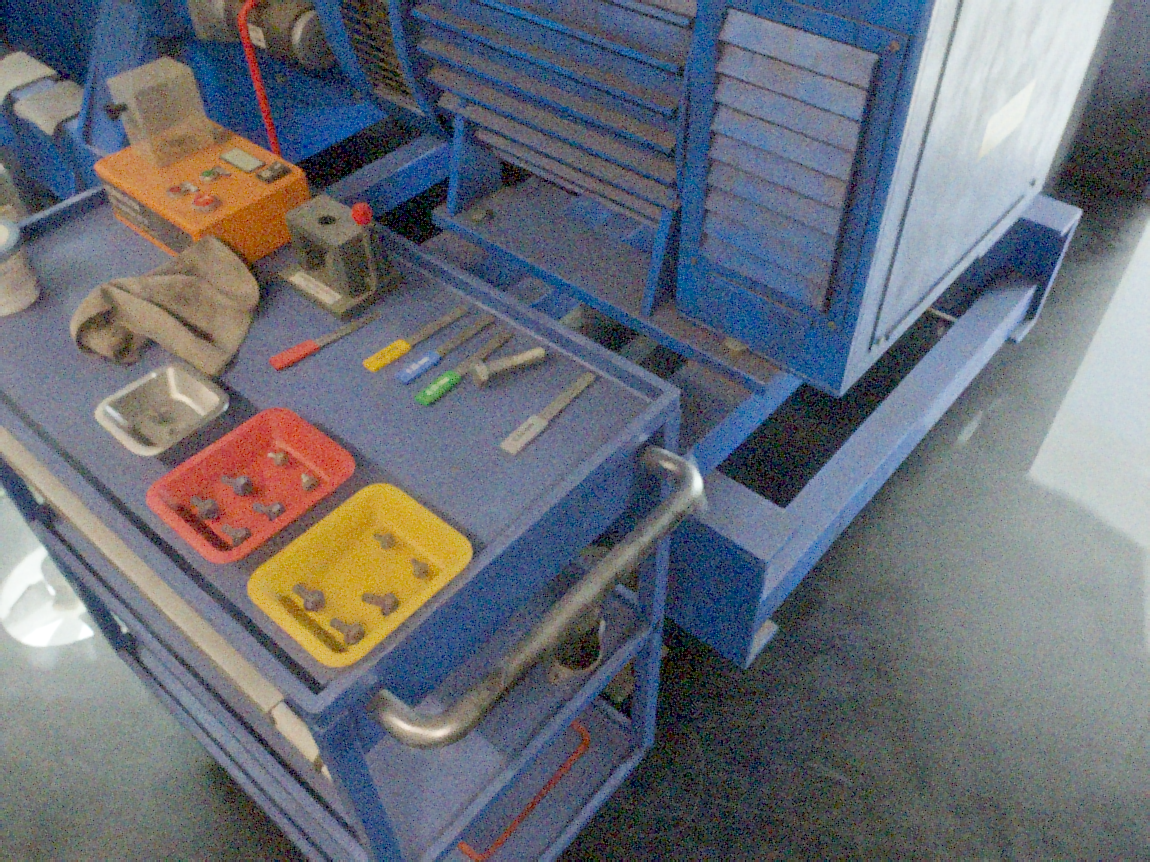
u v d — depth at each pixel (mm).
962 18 1077
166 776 1607
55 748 1645
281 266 1103
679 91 1323
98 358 989
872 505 1974
